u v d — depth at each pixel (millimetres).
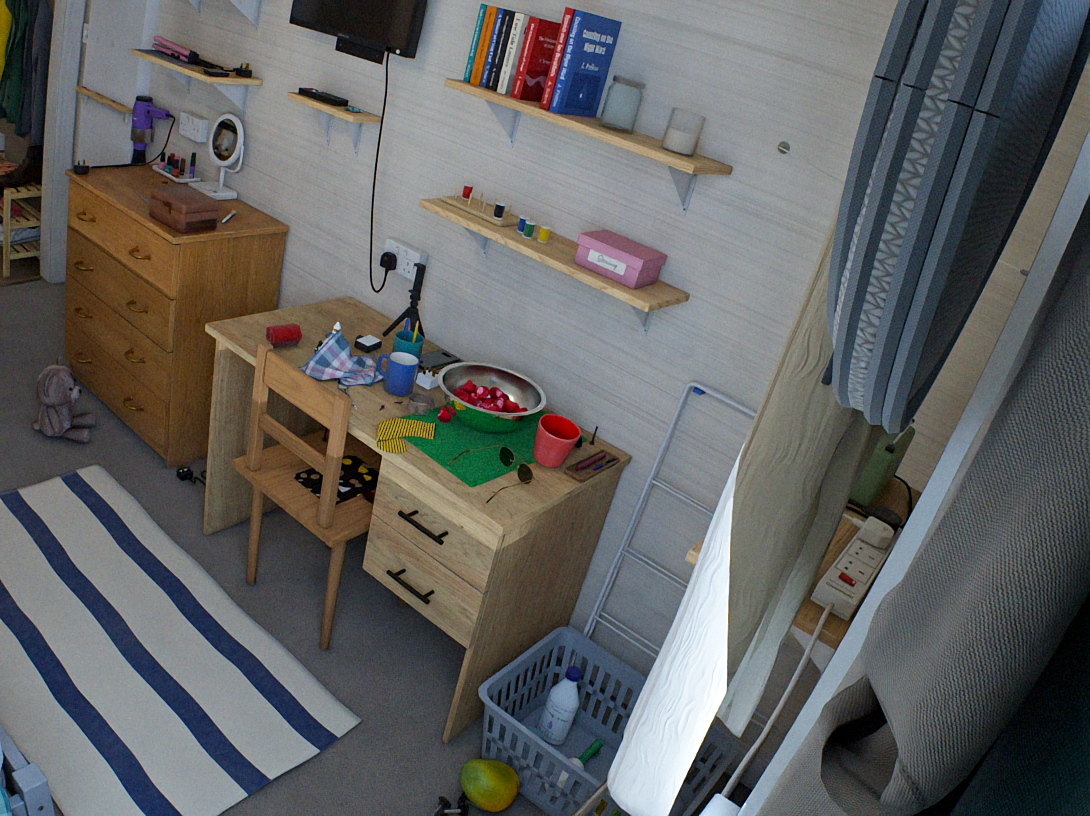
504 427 2047
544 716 2201
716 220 1929
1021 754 210
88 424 2890
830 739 250
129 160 3222
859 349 221
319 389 1956
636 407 2179
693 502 2147
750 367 1969
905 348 205
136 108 3062
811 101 1732
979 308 1636
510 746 1993
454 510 1863
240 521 2689
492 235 2051
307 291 2824
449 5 2210
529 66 1935
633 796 859
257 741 1959
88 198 2726
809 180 1780
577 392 2275
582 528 2181
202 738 1918
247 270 2732
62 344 3367
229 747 1919
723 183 1896
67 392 2724
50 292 3756
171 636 2174
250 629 2281
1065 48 258
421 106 2350
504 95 1971
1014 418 198
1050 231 572
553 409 2336
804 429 664
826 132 1731
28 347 3269
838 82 1688
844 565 1208
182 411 2774
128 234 2607
